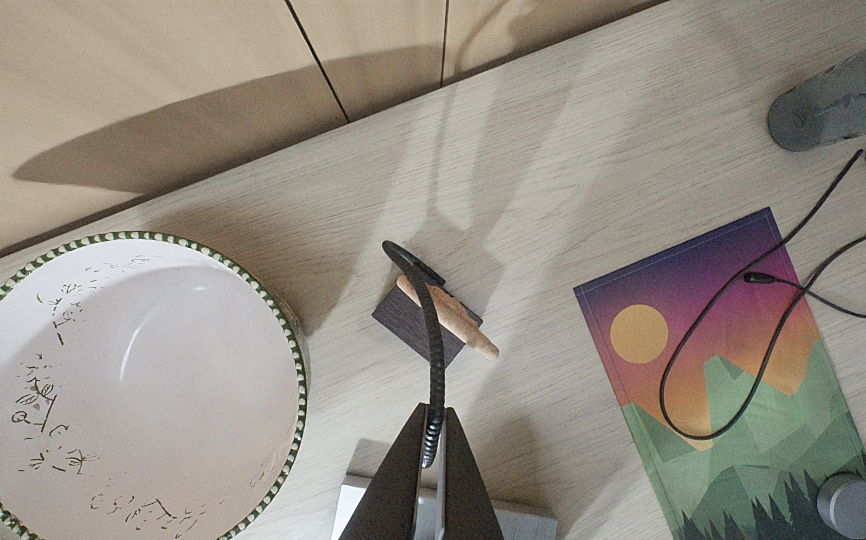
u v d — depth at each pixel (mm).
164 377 330
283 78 281
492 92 377
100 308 296
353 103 356
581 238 381
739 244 387
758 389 388
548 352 379
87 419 297
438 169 374
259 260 366
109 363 316
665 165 385
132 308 316
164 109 263
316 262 369
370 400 371
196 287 326
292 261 368
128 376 324
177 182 369
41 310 259
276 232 367
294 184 368
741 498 387
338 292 370
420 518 355
